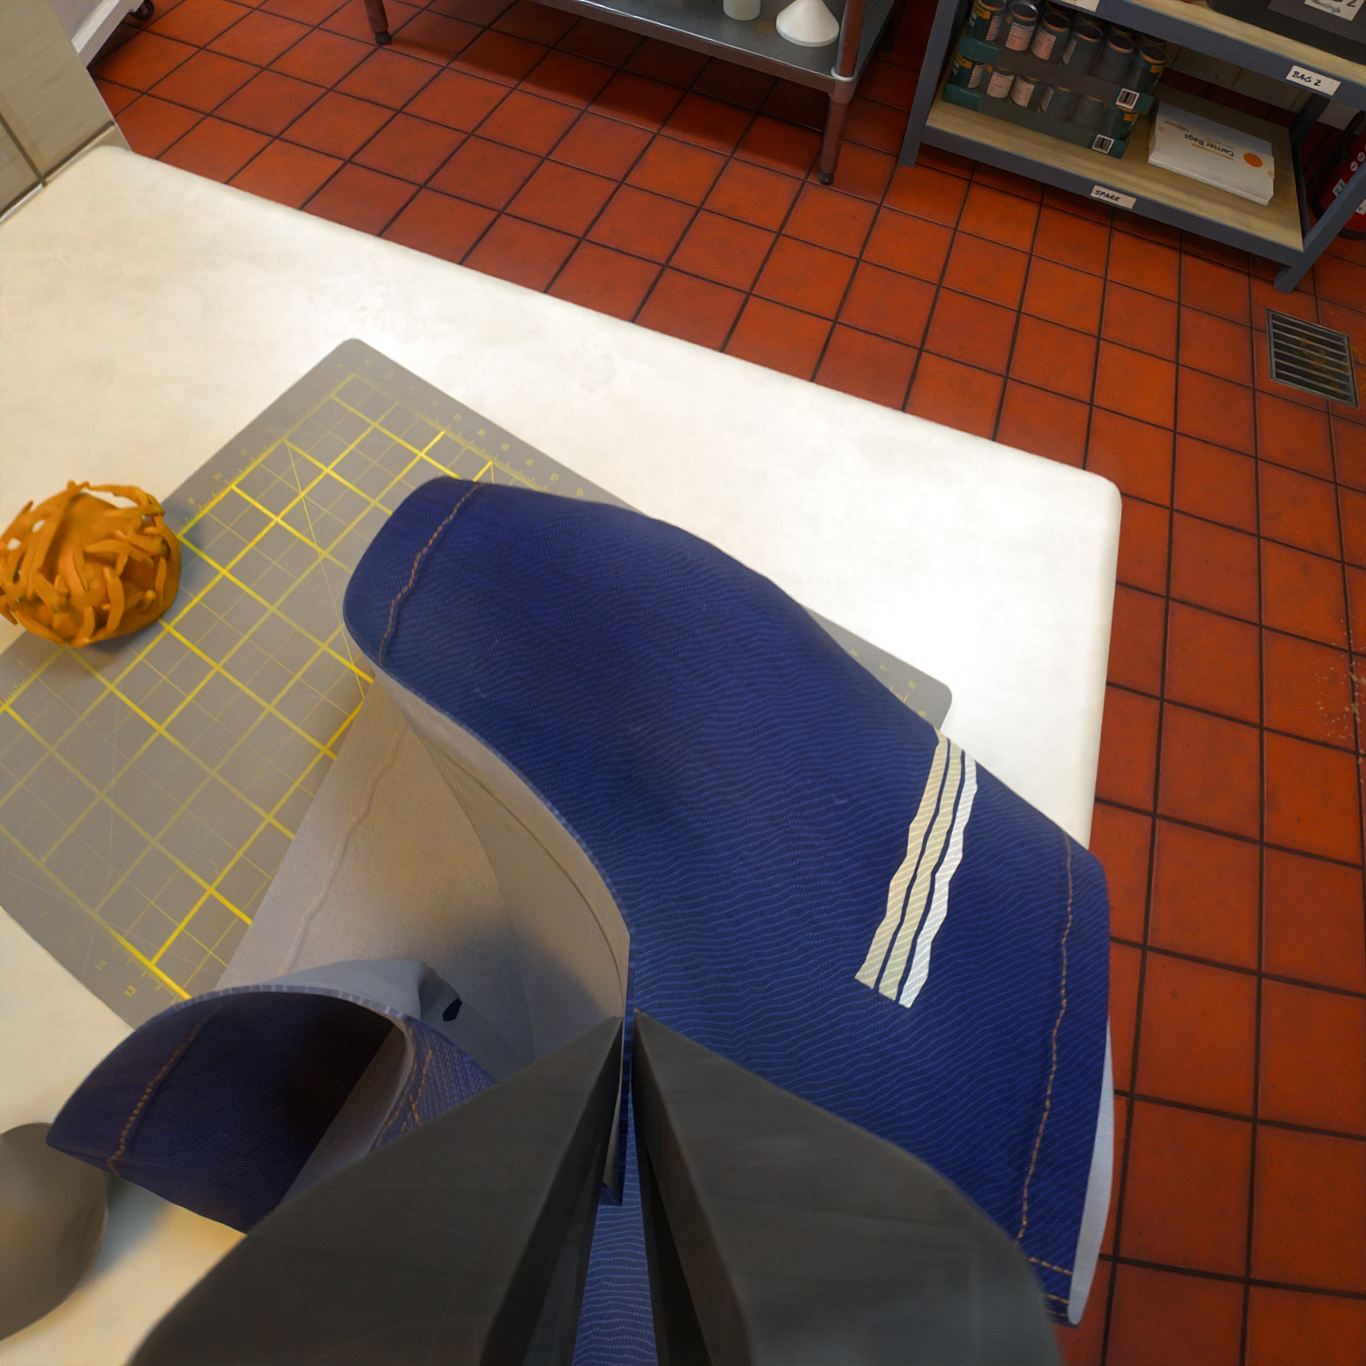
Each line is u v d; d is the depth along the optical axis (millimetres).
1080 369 1565
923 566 351
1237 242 1748
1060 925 239
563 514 277
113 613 247
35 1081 190
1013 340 1577
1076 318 1642
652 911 234
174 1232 179
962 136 1722
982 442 398
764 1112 74
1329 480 1527
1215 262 1835
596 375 374
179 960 215
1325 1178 869
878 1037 206
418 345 364
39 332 325
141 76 1526
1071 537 374
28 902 212
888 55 2053
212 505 299
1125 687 1211
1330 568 1407
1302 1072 938
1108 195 1739
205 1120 161
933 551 356
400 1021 118
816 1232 53
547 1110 73
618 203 1580
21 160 475
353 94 1613
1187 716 1200
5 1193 174
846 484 367
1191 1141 876
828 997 212
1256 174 1802
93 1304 167
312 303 364
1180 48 1950
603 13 1527
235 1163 166
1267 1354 753
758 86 1878
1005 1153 191
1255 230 1736
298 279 370
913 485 374
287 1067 177
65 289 340
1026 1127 195
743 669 260
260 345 346
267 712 263
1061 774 310
